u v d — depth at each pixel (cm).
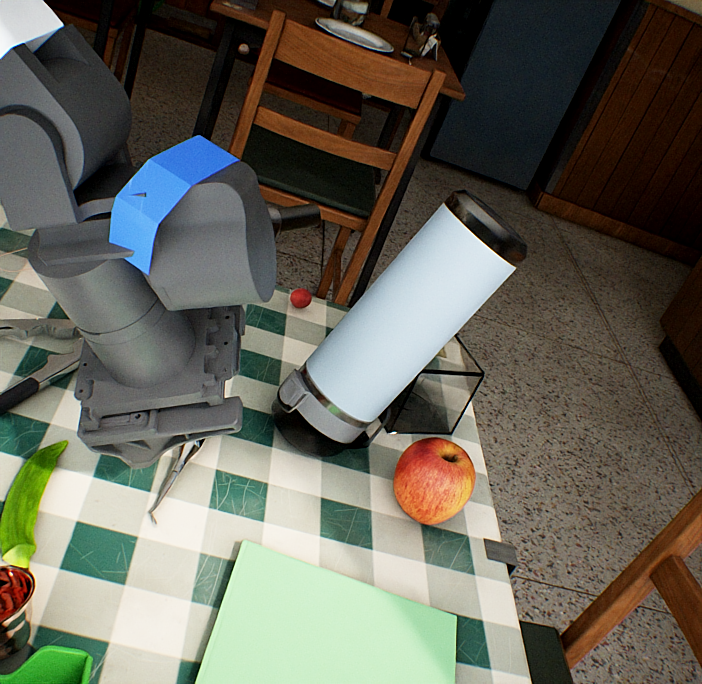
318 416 68.3
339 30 220.6
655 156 393.8
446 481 64.8
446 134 400.8
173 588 54.4
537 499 207.6
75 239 40.4
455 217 63.0
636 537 208.9
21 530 52.4
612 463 234.7
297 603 55.8
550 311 308.8
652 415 268.6
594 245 394.0
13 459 58.6
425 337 65.4
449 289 63.6
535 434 232.9
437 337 65.8
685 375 294.8
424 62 228.1
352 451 73.4
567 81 385.9
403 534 66.8
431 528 68.6
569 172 398.5
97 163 38.9
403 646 55.9
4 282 75.6
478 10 370.4
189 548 57.8
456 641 59.3
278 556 58.7
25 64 34.6
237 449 68.2
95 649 48.7
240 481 65.2
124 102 41.0
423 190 370.4
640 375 290.8
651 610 187.2
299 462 69.6
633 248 413.3
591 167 397.3
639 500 223.7
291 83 271.2
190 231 39.2
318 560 61.2
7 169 36.6
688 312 295.7
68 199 37.0
